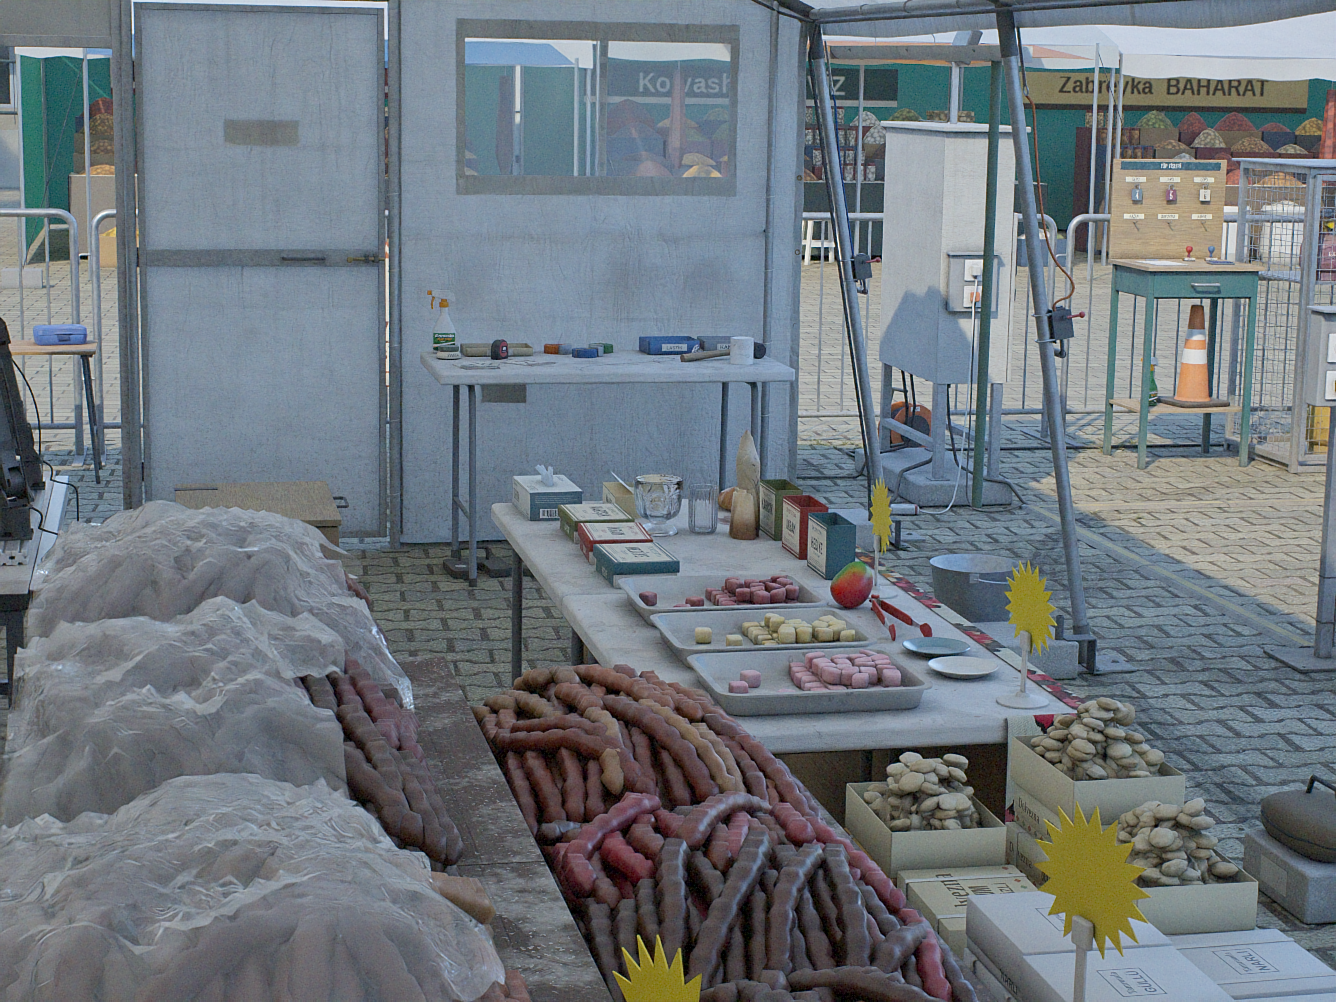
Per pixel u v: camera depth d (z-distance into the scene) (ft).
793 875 7.754
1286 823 16.473
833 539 15.204
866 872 8.312
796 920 7.665
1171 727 20.952
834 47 27.611
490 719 10.320
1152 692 22.139
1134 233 35.750
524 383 25.663
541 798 9.329
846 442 37.006
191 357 27.241
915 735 11.909
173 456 27.399
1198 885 10.054
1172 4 18.463
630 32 27.695
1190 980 8.790
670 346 27.394
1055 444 22.541
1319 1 16.146
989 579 23.341
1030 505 31.565
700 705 10.399
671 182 28.180
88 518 29.692
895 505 30.922
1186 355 35.511
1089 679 22.584
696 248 28.389
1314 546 29.337
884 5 25.040
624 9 27.631
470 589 26.016
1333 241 34.763
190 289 27.102
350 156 27.234
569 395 28.337
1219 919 10.102
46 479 18.511
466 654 23.075
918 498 31.460
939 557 24.034
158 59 26.580
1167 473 34.617
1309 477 34.497
